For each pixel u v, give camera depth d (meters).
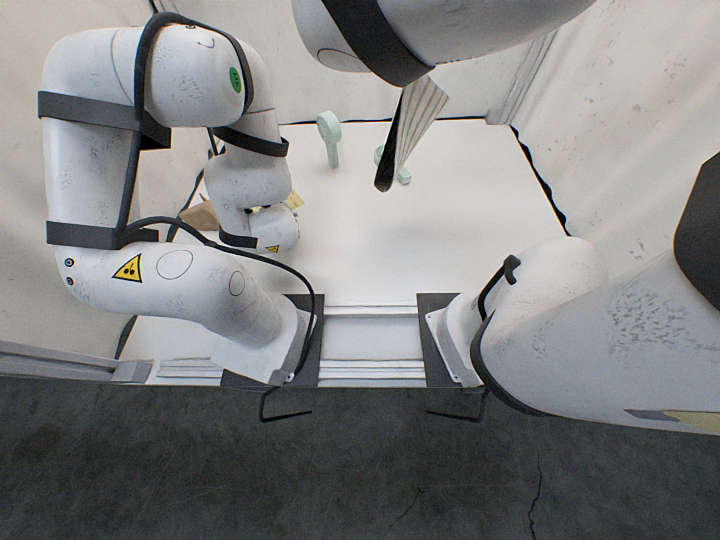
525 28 0.099
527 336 0.138
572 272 0.202
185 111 0.222
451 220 0.638
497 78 0.764
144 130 0.222
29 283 0.370
